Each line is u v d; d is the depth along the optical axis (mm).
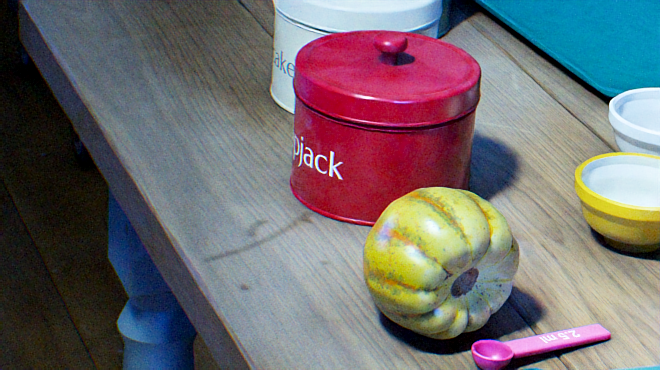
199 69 1466
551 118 1463
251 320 1126
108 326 2614
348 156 1238
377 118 1223
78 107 1406
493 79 1522
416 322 1102
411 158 1242
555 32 1634
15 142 3110
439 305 1098
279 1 1391
